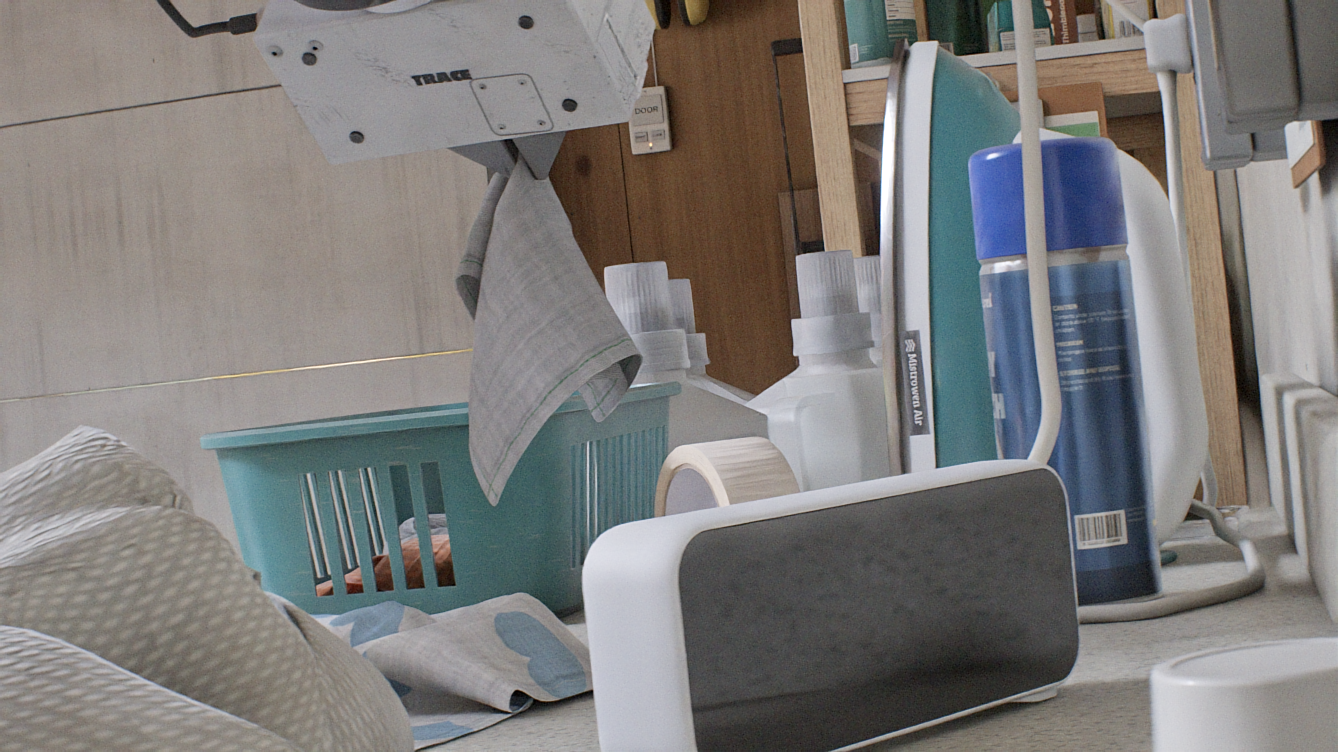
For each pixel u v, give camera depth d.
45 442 4.849
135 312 4.801
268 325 4.746
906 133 1.225
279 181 4.733
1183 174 2.521
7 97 4.847
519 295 1.016
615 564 0.695
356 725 0.661
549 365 1.003
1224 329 2.517
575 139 4.665
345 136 1.006
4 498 0.619
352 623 1.024
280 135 4.731
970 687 0.776
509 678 0.916
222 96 4.753
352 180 4.703
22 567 0.598
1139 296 1.174
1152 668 0.858
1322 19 0.866
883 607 0.747
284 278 4.736
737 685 0.698
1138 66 2.531
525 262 1.019
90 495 0.621
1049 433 0.935
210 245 4.766
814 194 4.557
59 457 0.628
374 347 4.703
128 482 0.626
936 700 0.763
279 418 4.746
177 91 4.771
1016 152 1.027
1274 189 1.747
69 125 4.820
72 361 4.832
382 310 4.698
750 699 0.701
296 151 4.725
